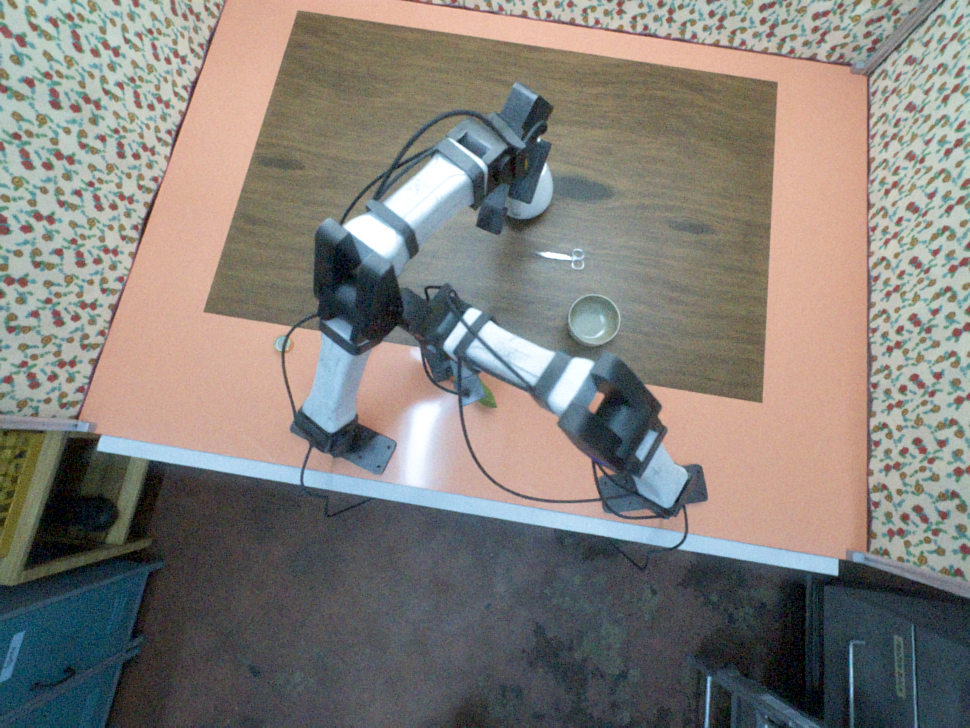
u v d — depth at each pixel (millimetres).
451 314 501
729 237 848
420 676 1514
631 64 923
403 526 1609
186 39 861
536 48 927
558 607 1563
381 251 422
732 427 777
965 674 963
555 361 414
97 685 1358
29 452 1169
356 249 451
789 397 789
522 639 1541
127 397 773
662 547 1607
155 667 1508
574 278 827
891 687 1126
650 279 829
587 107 901
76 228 711
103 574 1366
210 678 1503
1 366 639
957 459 622
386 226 433
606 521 746
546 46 929
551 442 768
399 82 906
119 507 1475
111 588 1358
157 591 1554
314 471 755
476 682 1513
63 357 726
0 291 622
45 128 649
